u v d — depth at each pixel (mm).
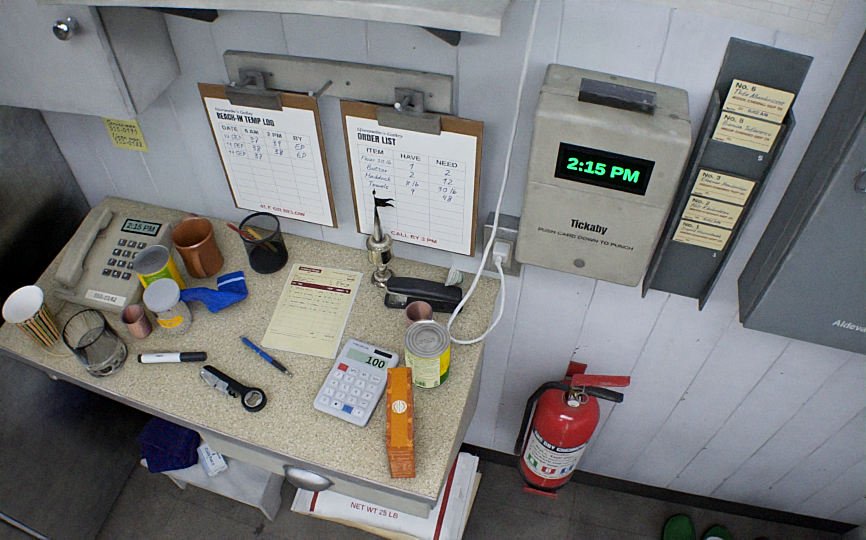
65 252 1135
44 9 767
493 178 991
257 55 911
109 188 1342
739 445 1401
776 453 1383
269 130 996
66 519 1512
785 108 699
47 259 1311
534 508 1774
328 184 1059
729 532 1649
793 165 788
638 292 1094
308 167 1039
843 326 842
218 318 1121
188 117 1083
